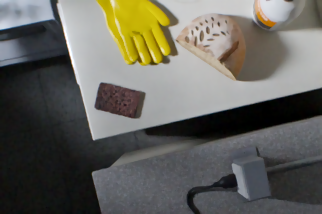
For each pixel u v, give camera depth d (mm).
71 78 2147
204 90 1298
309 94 1595
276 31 1302
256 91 1309
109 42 1271
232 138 1350
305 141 1329
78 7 1259
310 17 1306
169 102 1293
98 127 1284
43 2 1430
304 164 1289
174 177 1308
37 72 2135
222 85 1301
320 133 1330
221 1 1285
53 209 2181
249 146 1318
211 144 1311
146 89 1286
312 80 1318
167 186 1309
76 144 2169
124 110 1277
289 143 1326
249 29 1296
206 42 1213
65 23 1259
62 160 2169
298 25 1305
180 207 1315
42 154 2160
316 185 1340
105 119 1284
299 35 1307
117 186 1299
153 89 1288
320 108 1526
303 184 1337
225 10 1287
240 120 2217
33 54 1993
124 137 2182
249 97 1309
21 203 2169
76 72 1273
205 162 1312
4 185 2158
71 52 1269
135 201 1305
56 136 2160
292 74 1313
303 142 1328
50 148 2161
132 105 1277
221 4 1286
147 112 1291
